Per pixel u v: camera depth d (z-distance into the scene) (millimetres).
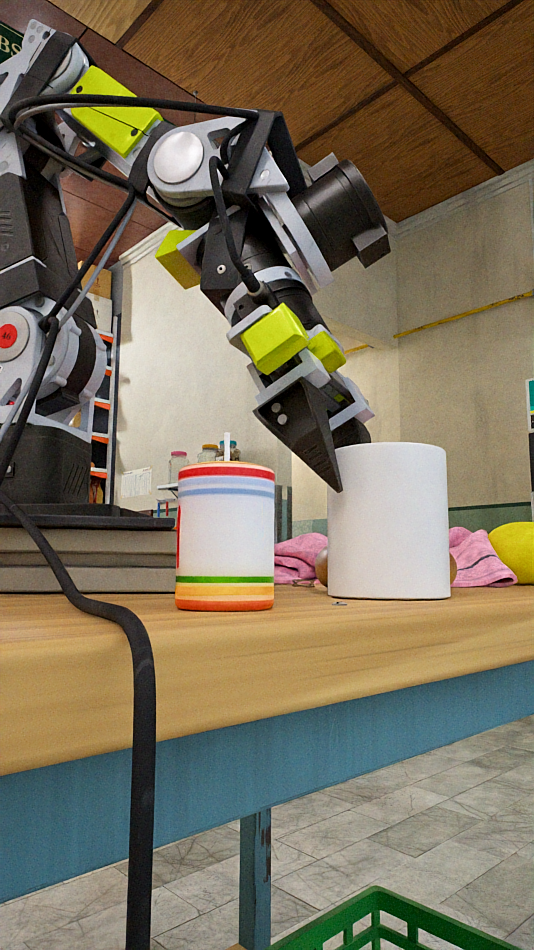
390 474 334
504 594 427
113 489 4924
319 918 711
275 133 410
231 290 403
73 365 448
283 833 1927
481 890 1593
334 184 389
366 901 760
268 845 1054
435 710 301
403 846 1843
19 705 132
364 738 262
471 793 2286
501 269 4030
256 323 325
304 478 5128
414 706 289
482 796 2257
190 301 4402
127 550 389
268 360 321
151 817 122
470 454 4055
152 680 130
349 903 744
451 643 252
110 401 5058
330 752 247
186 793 199
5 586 369
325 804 2168
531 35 3006
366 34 3008
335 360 368
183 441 4286
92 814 177
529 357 3832
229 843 1854
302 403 338
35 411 464
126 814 184
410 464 335
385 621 223
